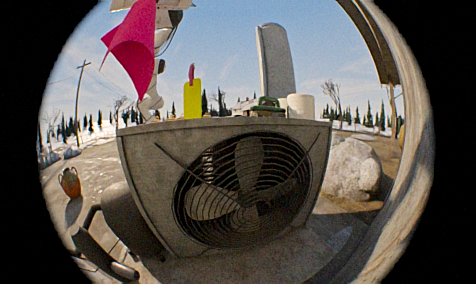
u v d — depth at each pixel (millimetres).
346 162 854
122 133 182
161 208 253
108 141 5945
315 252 288
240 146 339
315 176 404
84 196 421
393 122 961
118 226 176
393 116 924
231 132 267
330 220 558
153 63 83
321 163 400
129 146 201
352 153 847
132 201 264
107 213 166
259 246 409
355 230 347
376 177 475
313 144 338
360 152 780
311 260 254
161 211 255
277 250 368
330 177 920
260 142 398
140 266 174
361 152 772
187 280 200
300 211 436
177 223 276
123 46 68
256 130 274
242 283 214
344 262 180
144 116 658
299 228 476
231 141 476
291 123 299
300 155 564
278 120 285
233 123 255
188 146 246
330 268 200
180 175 253
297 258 293
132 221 226
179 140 238
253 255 359
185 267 266
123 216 206
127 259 167
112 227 160
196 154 255
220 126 257
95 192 614
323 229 506
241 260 335
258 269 279
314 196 444
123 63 85
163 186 245
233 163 508
